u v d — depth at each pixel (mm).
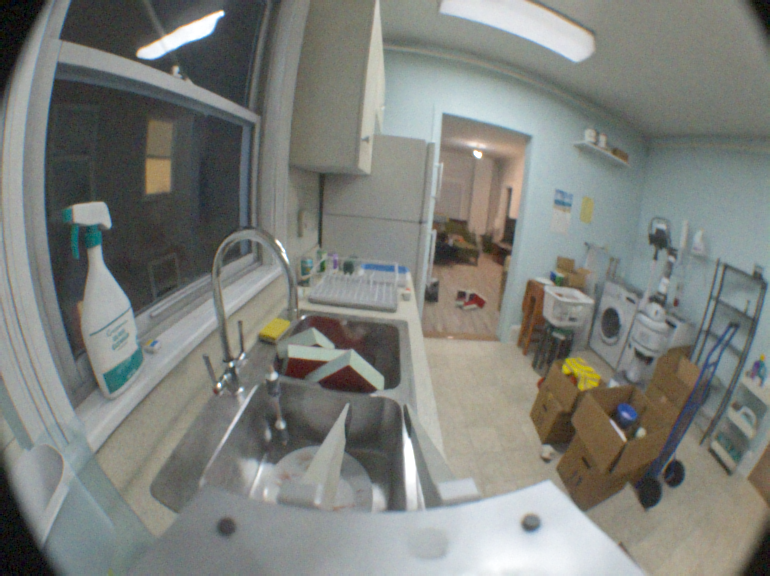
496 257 7314
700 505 515
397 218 1567
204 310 550
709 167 1187
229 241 413
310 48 826
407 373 695
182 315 492
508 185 7025
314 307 1009
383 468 589
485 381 2159
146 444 275
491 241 8131
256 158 810
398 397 602
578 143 2129
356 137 953
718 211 1146
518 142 4773
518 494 66
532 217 2461
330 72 865
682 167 1602
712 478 608
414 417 160
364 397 598
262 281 799
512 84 2077
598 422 980
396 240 1604
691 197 1526
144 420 283
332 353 717
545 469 1273
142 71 237
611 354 2338
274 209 911
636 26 737
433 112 2177
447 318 3318
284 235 1003
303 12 734
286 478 498
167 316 444
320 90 885
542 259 2588
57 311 140
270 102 784
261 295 839
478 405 1870
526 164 2395
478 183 7629
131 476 214
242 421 468
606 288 2538
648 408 972
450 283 4710
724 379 963
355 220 1564
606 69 1377
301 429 620
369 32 819
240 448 441
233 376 492
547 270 2624
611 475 786
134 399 253
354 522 59
